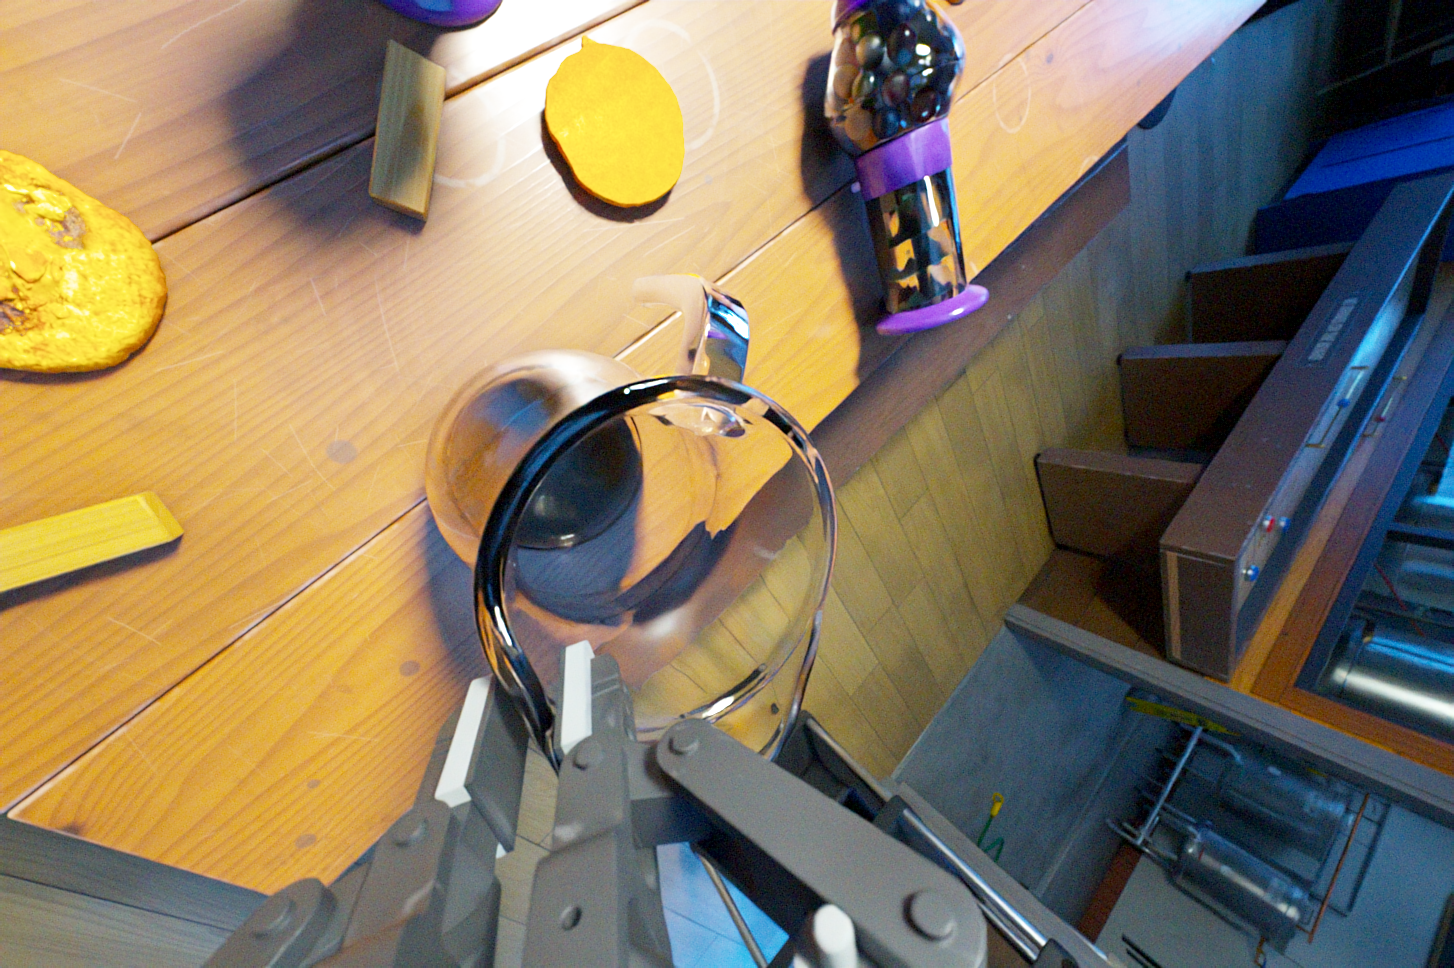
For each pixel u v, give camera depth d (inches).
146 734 10.02
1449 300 93.31
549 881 2.66
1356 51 122.68
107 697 9.60
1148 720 162.88
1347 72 125.67
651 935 2.98
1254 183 110.07
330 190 9.72
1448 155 94.78
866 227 17.18
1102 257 81.58
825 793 56.57
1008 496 82.19
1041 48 20.02
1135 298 91.22
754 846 2.86
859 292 17.66
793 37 14.21
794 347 16.65
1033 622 86.95
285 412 10.09
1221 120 94.21
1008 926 60.16
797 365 16.88
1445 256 99.55
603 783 3.39
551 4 10.98
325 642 11.32
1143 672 73.09
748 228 14.76
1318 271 86.00
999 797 105.84
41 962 30.86
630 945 2.59
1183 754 162.07
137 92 8.22
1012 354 73.68
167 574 9.68
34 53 7.61
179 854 10.74
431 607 12.36
